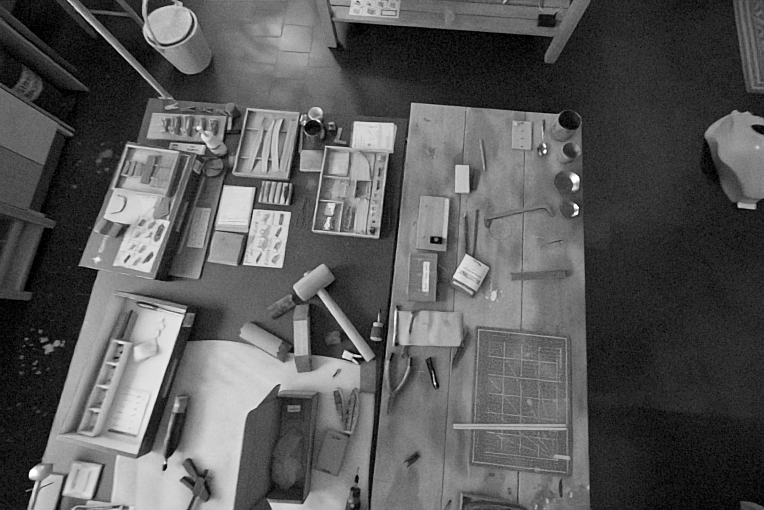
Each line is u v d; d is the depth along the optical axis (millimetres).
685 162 1928
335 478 919
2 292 1677
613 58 2086
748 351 1700
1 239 1765
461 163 1096
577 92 2037
